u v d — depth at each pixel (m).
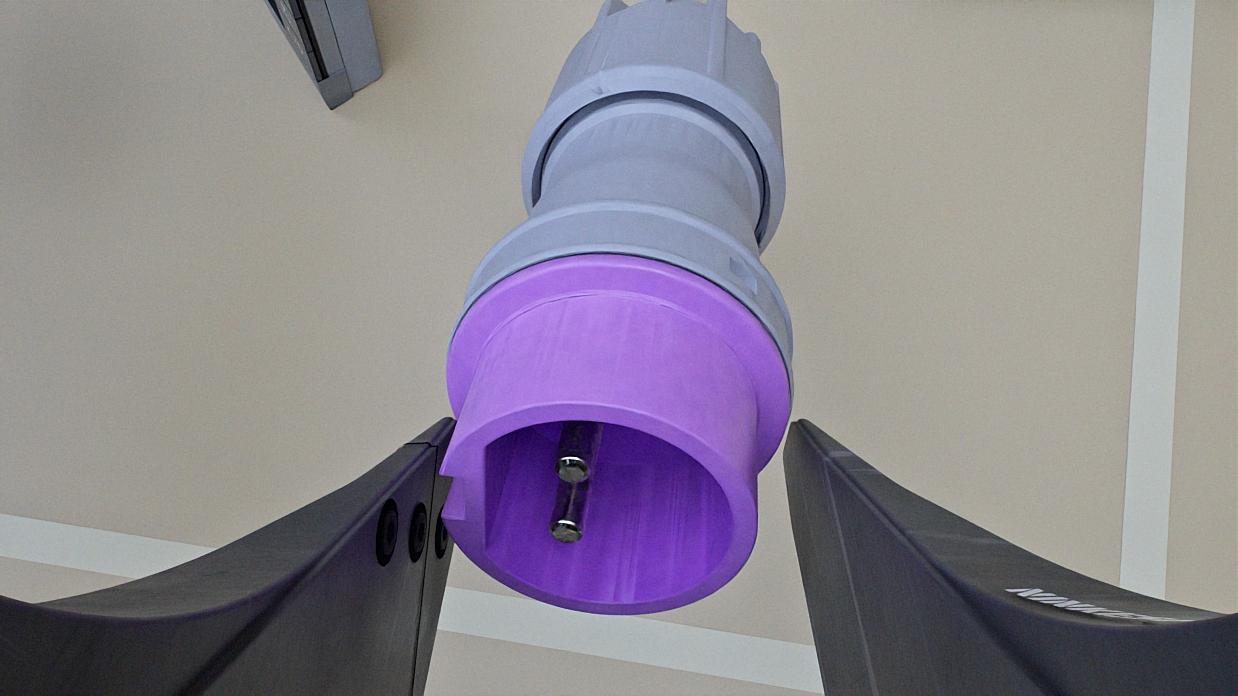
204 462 0.337
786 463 0.154
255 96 0.364
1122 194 0.334
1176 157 0.335
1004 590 0.079
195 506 0.334
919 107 0.346
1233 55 0.342
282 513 0.331
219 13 0.372
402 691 0.120
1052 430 0.320
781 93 0.350
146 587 0.078
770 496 0.322
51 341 0.349
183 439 0.339
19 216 0.360
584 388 0.112
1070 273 0.330
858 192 0.341
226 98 0.364
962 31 0.350
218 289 0.349
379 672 0.109
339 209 0.352
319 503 0.106
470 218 0.348
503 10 0.364
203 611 0.067
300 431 0.337
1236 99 0.338
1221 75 0.341
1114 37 0.346
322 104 0.361
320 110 0.361
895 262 0.335
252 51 0.367
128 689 0.058
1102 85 0.343
